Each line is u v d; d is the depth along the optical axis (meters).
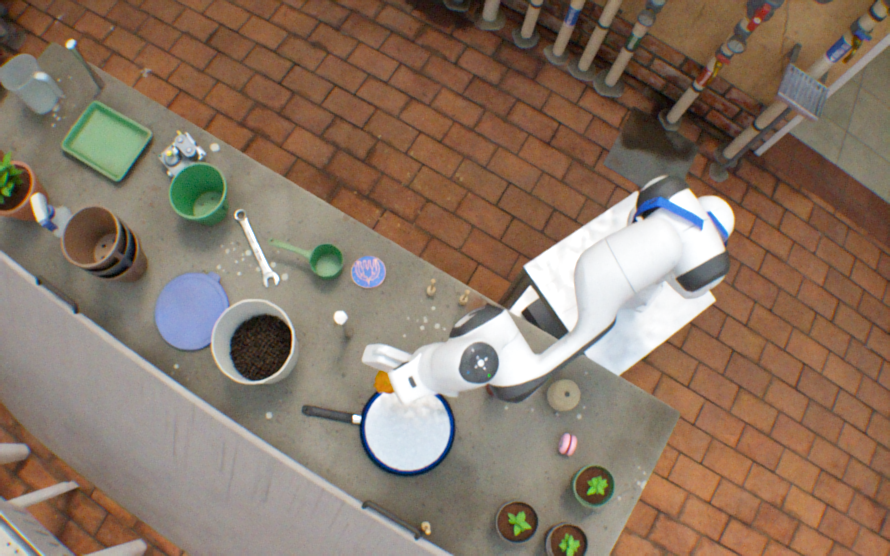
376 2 2.761
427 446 1.520
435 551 1.425
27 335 1.672
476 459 1.550
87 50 2.594
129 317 1.556
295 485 1.486
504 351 1.114
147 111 1.695
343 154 2.568
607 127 2.703
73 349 1.582
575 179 2.629
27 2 2.637
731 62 2.356
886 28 1.789
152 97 2.562
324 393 1.557
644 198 1.113
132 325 1.552
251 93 2.602
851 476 2.425
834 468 2.428
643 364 2.467
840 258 2.662
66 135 1.627
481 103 2.676
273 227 1.646
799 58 2.133
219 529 1.857
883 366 2.557
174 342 1.540
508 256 2.524
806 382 2.507
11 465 2.152
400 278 1.643
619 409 1.609
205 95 2.584
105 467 1.984
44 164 1.632
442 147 2.612
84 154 1.645
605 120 2.711
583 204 2.607
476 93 2.686
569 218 2.587
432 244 2.509
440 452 1.521
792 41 2.086
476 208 2.560
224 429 1.469
